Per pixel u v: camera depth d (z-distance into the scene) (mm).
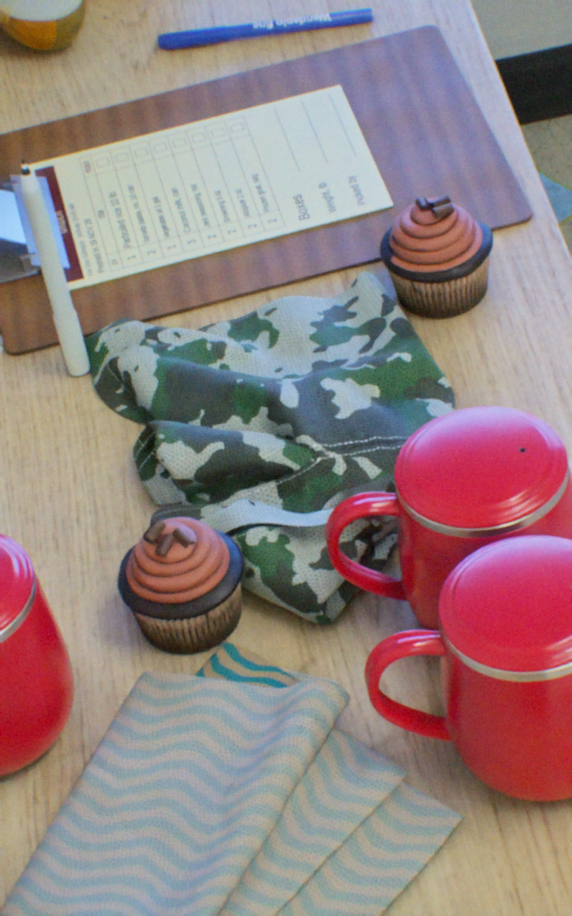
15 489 1414
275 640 1298
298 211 1556
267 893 1162
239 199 1574
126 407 1447
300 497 1349
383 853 1182
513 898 1157
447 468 1215
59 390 1471
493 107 1613
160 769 1219
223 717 1239
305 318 1467
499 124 1599
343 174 1577
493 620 1138
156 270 1536
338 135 1609
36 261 1543
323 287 1505
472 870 1172
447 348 1447
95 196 1600
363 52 1676
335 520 1231
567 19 2971
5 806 1243
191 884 1160
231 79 1676
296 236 1540
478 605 1147
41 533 1384
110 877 1174
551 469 1210
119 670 1299
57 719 1245
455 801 1203
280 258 1526
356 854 1183
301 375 1434
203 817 1195
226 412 1390
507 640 1130
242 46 1709
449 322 1464
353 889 1169
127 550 1364
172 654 1302
